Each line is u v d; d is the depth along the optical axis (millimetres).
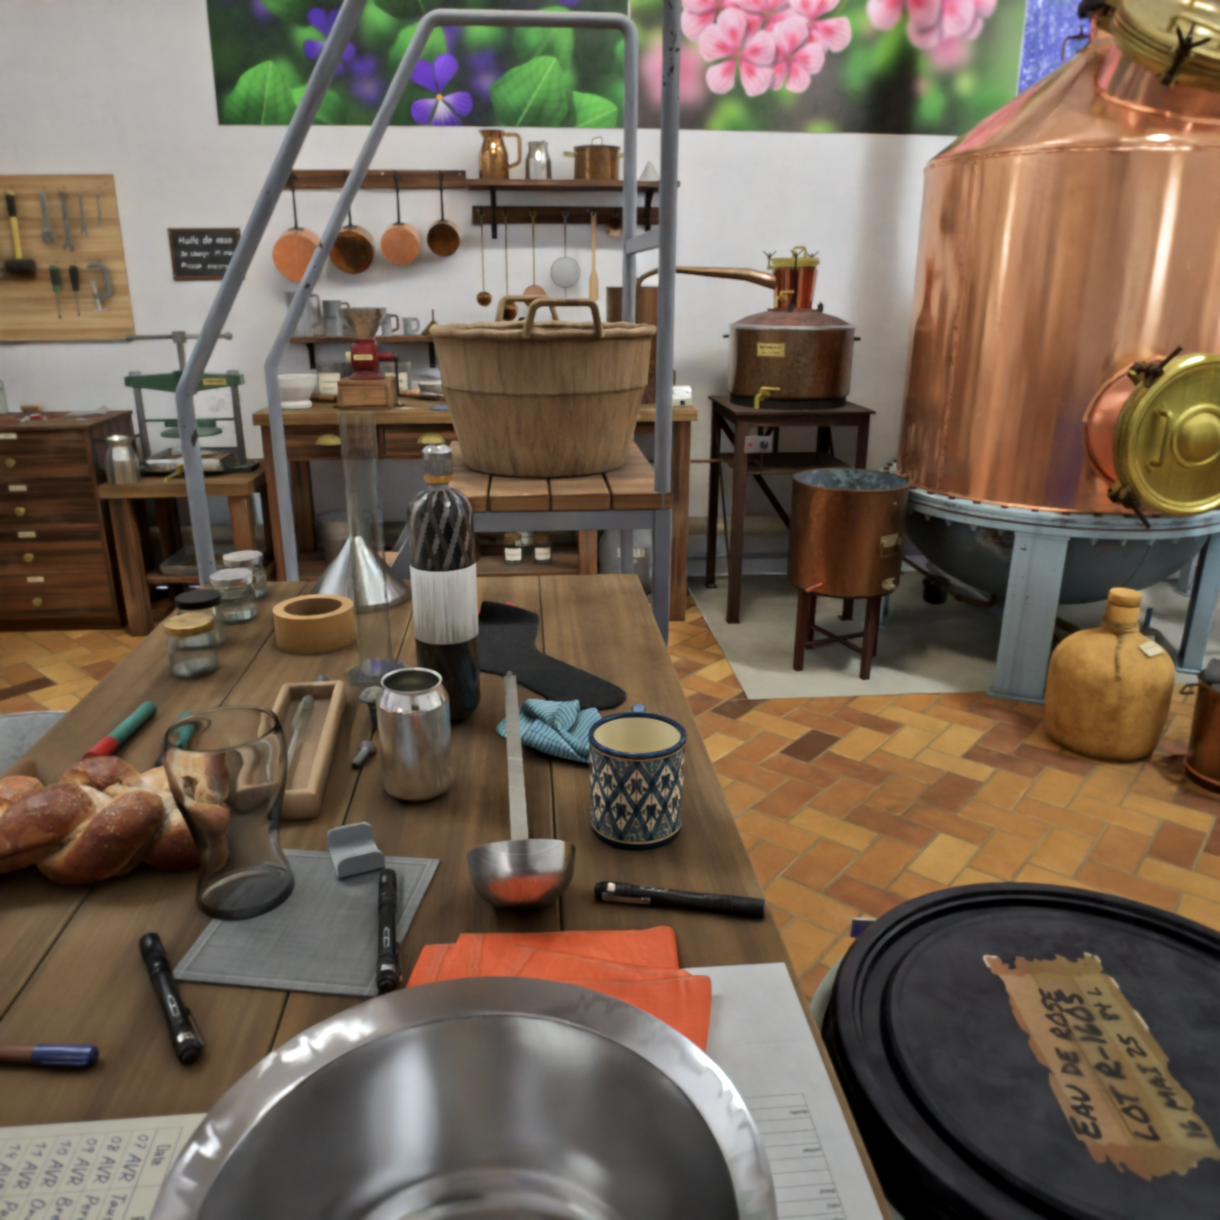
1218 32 2589
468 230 4031
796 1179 511
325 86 1396
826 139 4030
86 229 3852
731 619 3958
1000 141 2908
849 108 3993
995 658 3598
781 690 3312
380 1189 471
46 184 3818
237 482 3626
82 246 3904
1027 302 2937
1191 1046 706
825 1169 517
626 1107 458
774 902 2175
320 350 4138
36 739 2292
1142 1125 638
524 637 1295
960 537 3286
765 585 4464
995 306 3008
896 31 3910
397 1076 466
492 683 1155
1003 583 3323
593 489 1654
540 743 963
